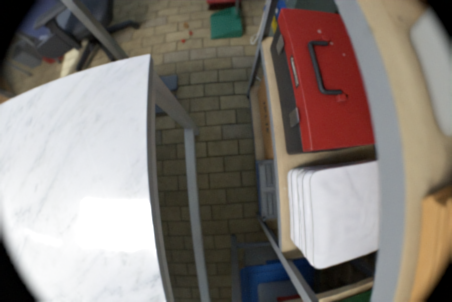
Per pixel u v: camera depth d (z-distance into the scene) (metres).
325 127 0.376
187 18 1.233
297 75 0.398
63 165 0.340
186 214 1.092
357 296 0.353
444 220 0.085
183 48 1.203
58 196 0.332
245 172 1.119
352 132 0.376
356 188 0.373
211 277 1.050
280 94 0.548
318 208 0.372
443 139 0.117
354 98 0.384
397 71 0.123
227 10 1.178
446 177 0.114
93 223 0.327
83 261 0.317
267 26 0.546
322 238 0.364
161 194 1.103
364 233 0.361
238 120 1.150
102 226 0.327
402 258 0.108
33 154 0.342
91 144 0.345
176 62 1.197
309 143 0.381
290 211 0.534
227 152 1.130
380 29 0.128
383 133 0.138
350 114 0.380
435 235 0.091
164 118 1.151
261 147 1.002
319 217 0.370
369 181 0.374
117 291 0.311
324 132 0.375
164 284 0.328
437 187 0.113
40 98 0.357
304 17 0.407
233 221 1.088
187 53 1.198
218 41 1.208
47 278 0.307
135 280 0.316
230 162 1.124
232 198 1.103
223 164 1.126
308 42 0.390
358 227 0.363
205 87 1.172
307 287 0.363
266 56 0.590
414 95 0.121
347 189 0.372
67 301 0.301
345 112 0.380
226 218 1.090
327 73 0.390
